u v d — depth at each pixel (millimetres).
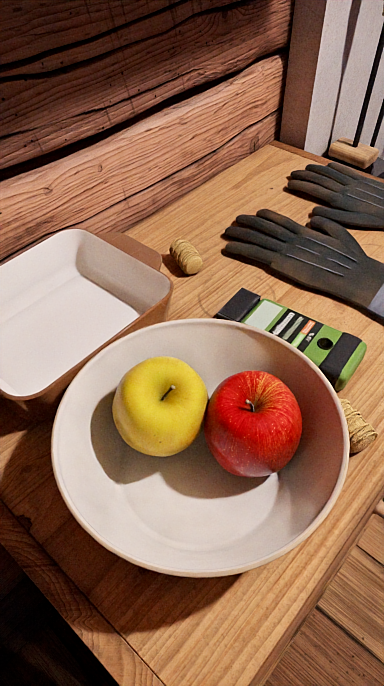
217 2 572
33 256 526
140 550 309
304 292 548
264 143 796
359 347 458
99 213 604
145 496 379
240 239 601
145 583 346
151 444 350
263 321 482
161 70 557
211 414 353
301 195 683
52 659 1051
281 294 547
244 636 323
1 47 416
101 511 335
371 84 740
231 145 731
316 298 541
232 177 719
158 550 325
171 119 608
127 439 364
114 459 395
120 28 496
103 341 496
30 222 529
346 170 697
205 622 329
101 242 531
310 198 678
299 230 602
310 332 471
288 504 355
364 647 1057
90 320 516
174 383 362
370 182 675
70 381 415
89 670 1036
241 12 608
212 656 316
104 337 499
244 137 744
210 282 563
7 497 392
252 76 681
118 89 528
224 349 423
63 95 481
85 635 325
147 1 502
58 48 460
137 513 369
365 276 543
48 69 457
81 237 548
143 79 545
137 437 350
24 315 523
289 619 329
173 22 537
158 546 336
